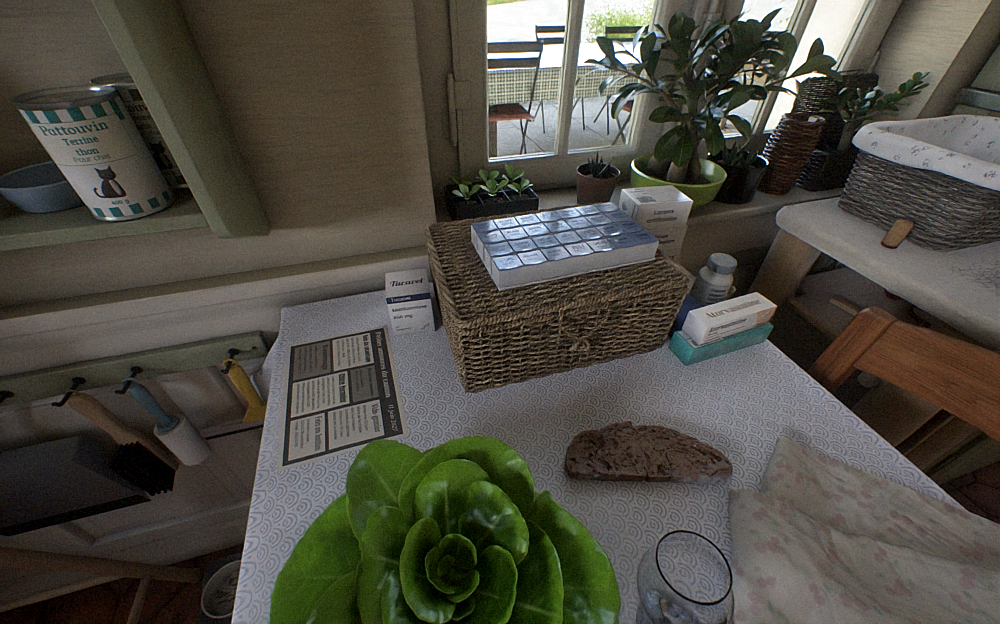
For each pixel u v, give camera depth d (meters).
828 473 0.440
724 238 0.897
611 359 0.564
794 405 0.512
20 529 0.766
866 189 0.750
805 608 0.331
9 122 0.457
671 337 0.602
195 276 0.629
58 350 0.617
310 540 0.364
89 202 0.402
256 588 0.355
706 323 0.531
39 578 0.940
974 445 0.973
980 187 0.604
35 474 0.660
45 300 0.587
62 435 0.720
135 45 0.332
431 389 0.528
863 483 0.432
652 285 0.499
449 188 0.799
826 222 0.763
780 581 0.342
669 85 0.742
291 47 0.488
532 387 0.532
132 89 0.409
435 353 0.578
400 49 0.521
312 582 0.342
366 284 0.692
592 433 0.460
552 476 0.438
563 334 0.493
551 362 0.566
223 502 0.987
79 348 0.625
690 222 0.805
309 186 0.594
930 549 0.382
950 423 0.866
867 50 0.897
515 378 0.526
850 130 0.868
